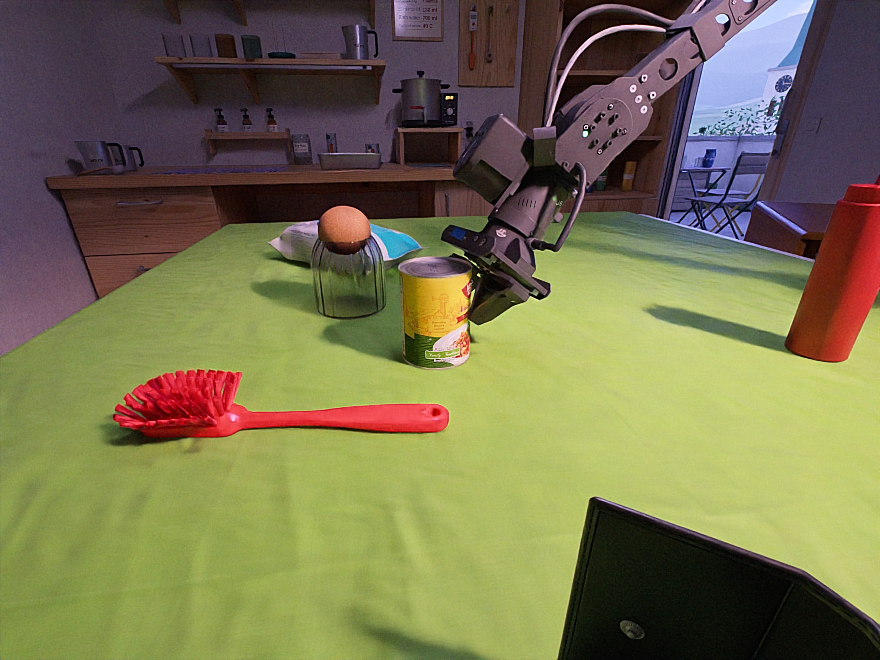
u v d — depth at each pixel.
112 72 1.805
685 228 1.107
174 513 0.270
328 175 1.513
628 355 0.461
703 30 0.378
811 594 0.113
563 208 1.921
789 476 0.294
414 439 0.335
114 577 0.230
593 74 1.738
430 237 1.034
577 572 0.154
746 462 0.307
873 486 0.285
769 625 0.124
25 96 1.349
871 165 2.141
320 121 1.999
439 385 0.408
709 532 0.253
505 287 0.398
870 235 0.390
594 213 1.344
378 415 0.342
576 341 0.494
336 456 0.317
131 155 1.627
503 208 0.427
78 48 1.622
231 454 0.320
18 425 0.356
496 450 0.322
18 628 0.207
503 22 1.930
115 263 1.564
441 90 2.022
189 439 0.337
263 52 1.856
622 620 0.152
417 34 1.905
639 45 2.003
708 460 0.310
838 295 0.417
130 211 1.500
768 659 0.128
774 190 2.664
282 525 0.261
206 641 0.200
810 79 2.405
